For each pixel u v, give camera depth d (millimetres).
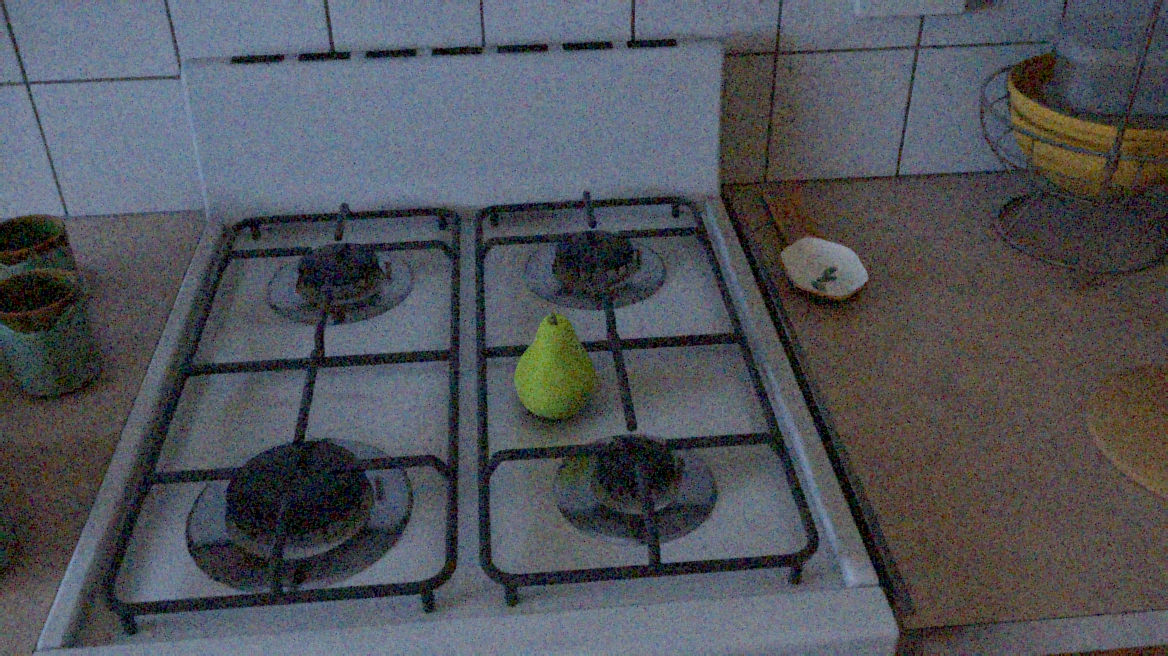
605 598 732
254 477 793
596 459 811
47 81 1127
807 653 696
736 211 1198
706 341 940
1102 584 763
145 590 740
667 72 1115
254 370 914
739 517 794
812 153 1252
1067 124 1026
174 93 1144
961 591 758
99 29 1101
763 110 1217
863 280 1066
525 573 751
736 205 1226
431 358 923
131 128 1161
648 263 1082
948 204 1224
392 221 1155
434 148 1129
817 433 854
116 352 1000
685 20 1152
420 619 718
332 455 813
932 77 1214
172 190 1204
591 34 1151
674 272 1074
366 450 853
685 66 1114
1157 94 1147
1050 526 810
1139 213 1196
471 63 1094
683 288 1050
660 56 1108
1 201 1193
